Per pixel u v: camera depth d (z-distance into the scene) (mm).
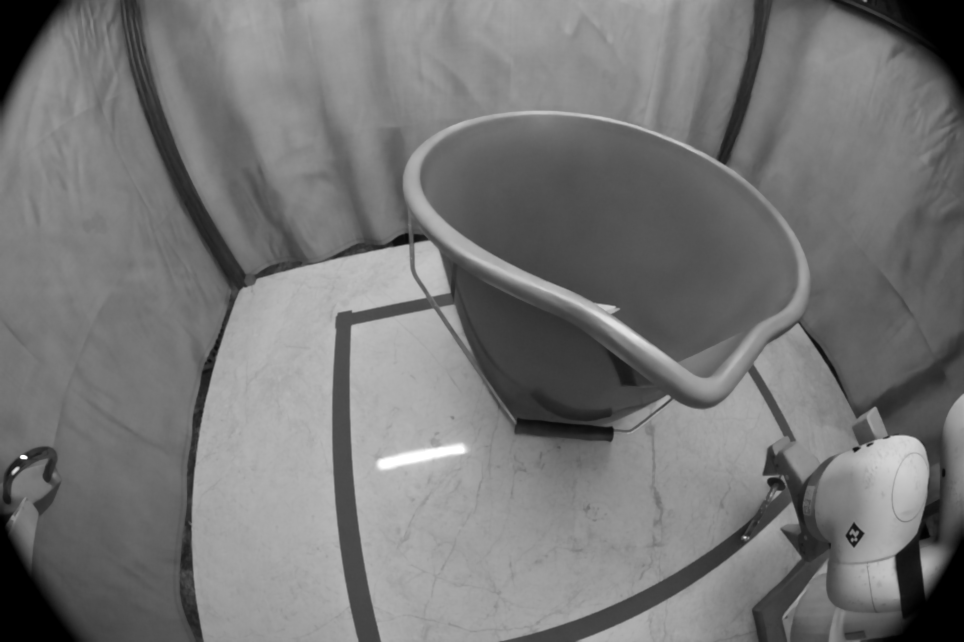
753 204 192
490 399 365
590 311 99
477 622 199
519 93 401
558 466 310
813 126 291
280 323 440
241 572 196
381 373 387
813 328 402
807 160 340
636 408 205
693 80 403
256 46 239
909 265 160
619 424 339
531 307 130
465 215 290
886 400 209
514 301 135
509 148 291
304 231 482
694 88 416
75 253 125
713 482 276
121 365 196
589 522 266
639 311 373
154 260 269
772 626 114
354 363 396
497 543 256
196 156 318
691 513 256
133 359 221
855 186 248
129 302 224
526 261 405
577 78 406
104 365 165
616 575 224
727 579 191
